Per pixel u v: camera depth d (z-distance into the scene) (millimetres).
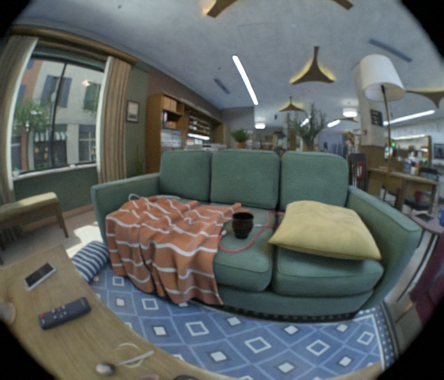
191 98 4118
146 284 594
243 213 627
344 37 974
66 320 98
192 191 1096
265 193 902
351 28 702
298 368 165
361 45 905
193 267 482
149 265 590
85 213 1598
